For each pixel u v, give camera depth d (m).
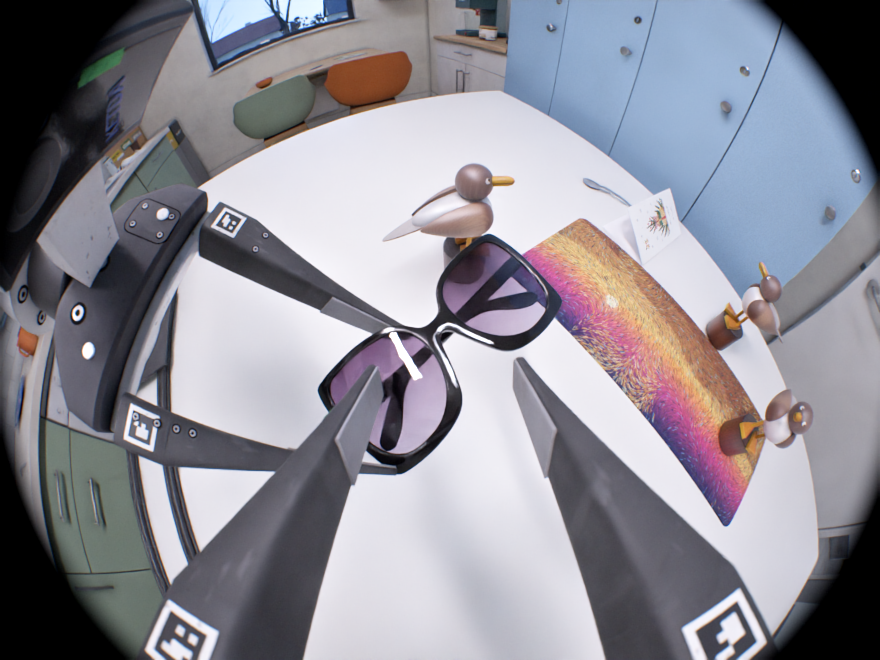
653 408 0.294
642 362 0.322
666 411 0.291
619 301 0.362
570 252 0.400
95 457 0.322
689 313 0.357
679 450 0.267
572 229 0.423
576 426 0.065
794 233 0.236
